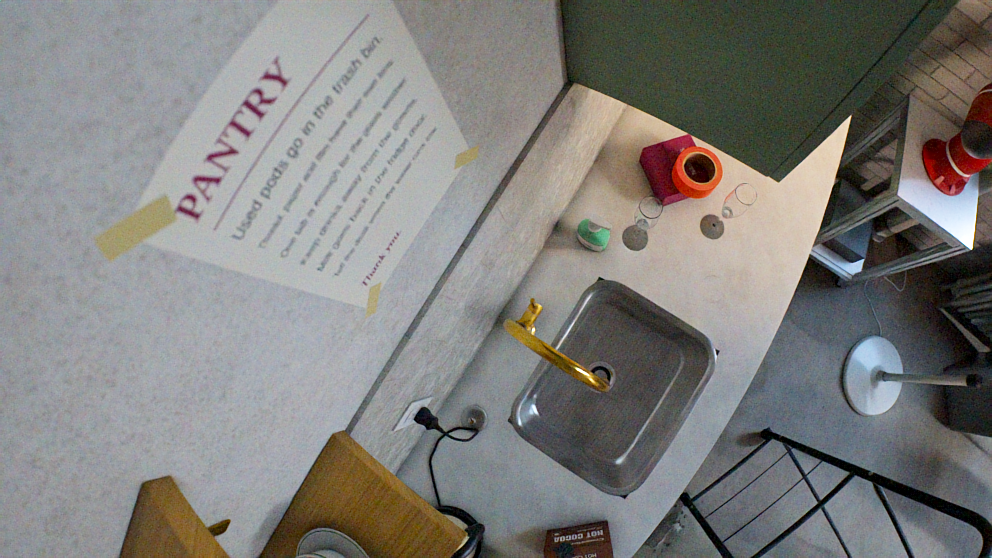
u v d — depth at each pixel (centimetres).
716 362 79.5
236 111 18.0
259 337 29.0
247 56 16.7
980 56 51.5
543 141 56.8
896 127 97.1
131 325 18.2
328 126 24.2
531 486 85.6
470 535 74.8
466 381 95.0
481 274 65.5
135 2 10.7
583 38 43.5
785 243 79.1
